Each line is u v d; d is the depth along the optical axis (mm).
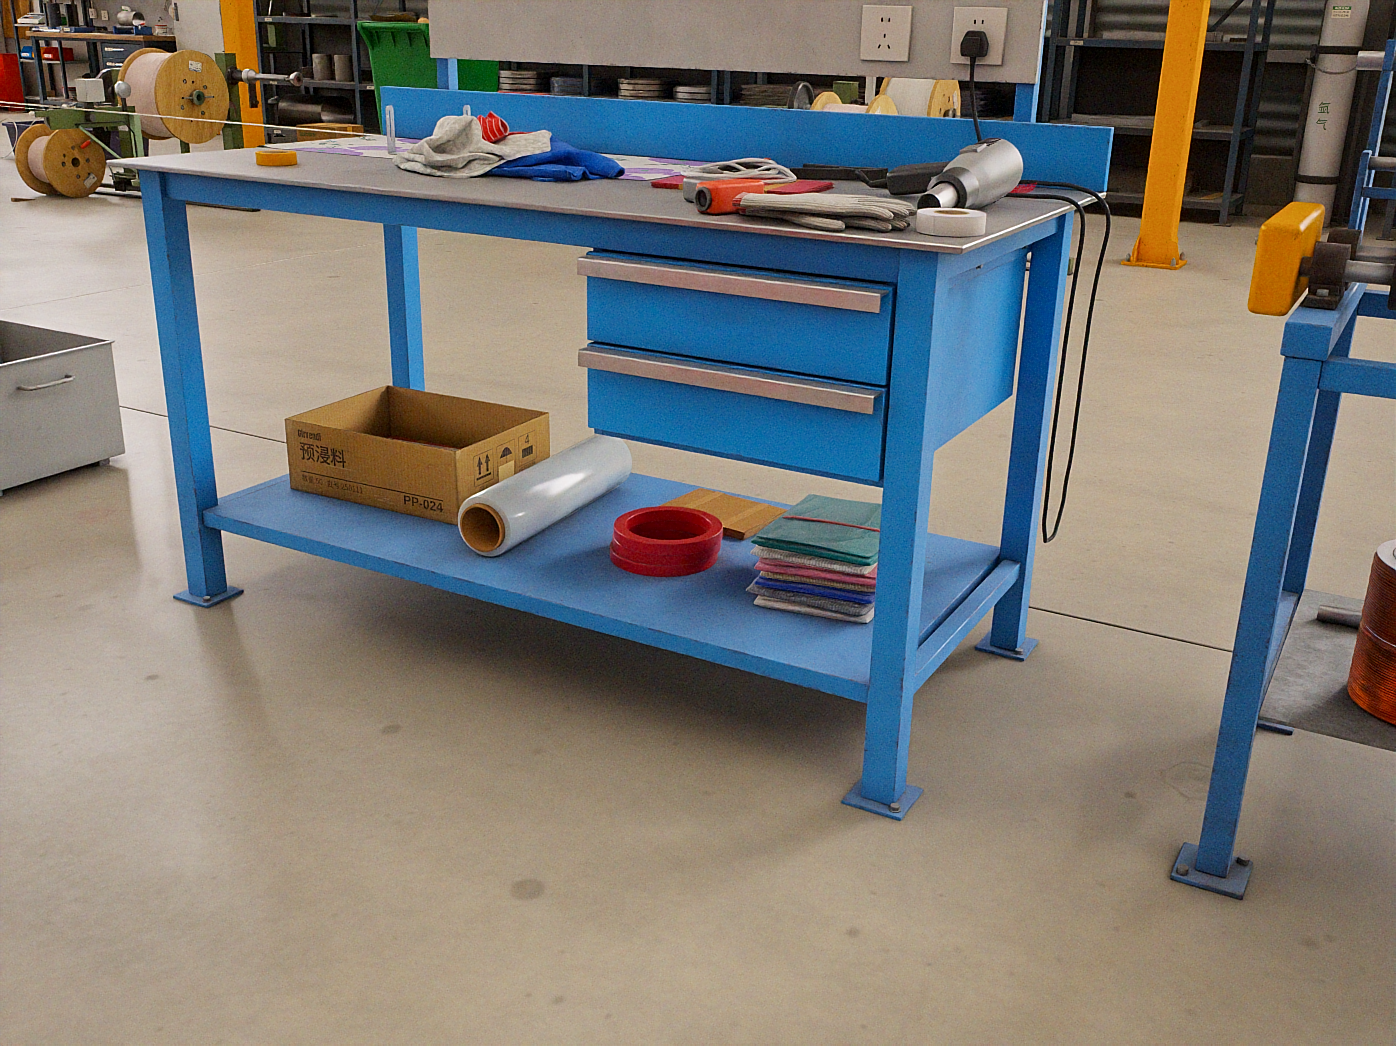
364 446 2470
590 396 1954
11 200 7590
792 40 2335
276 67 11703
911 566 1780
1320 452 2019
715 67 2419
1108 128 2117
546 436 2631
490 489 2287
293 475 2576
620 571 2244
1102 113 8523
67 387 3114
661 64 2470
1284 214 1661
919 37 2227
